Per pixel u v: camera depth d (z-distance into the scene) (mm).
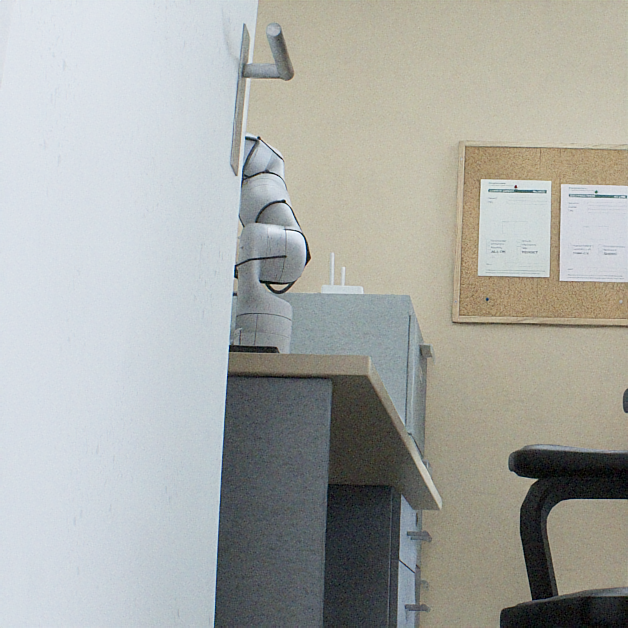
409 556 2982
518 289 4281
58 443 941
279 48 1543
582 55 4489
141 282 1174
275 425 1748
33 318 881
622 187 4375
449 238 4321
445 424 4183
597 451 2432
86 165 993
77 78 958
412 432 3724
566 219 4340
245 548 1709
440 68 4454
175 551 1326
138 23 1123
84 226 994
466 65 4461
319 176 4347
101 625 1052
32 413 882
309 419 1752
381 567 2740
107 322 1067
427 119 4410
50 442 922
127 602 1136
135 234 1148
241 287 2304
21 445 859
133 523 1158
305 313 3757
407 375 3754
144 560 1198
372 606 2721
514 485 4150
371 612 2718
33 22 852
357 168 4360
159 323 1247
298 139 4373
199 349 1432
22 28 832
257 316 2282
